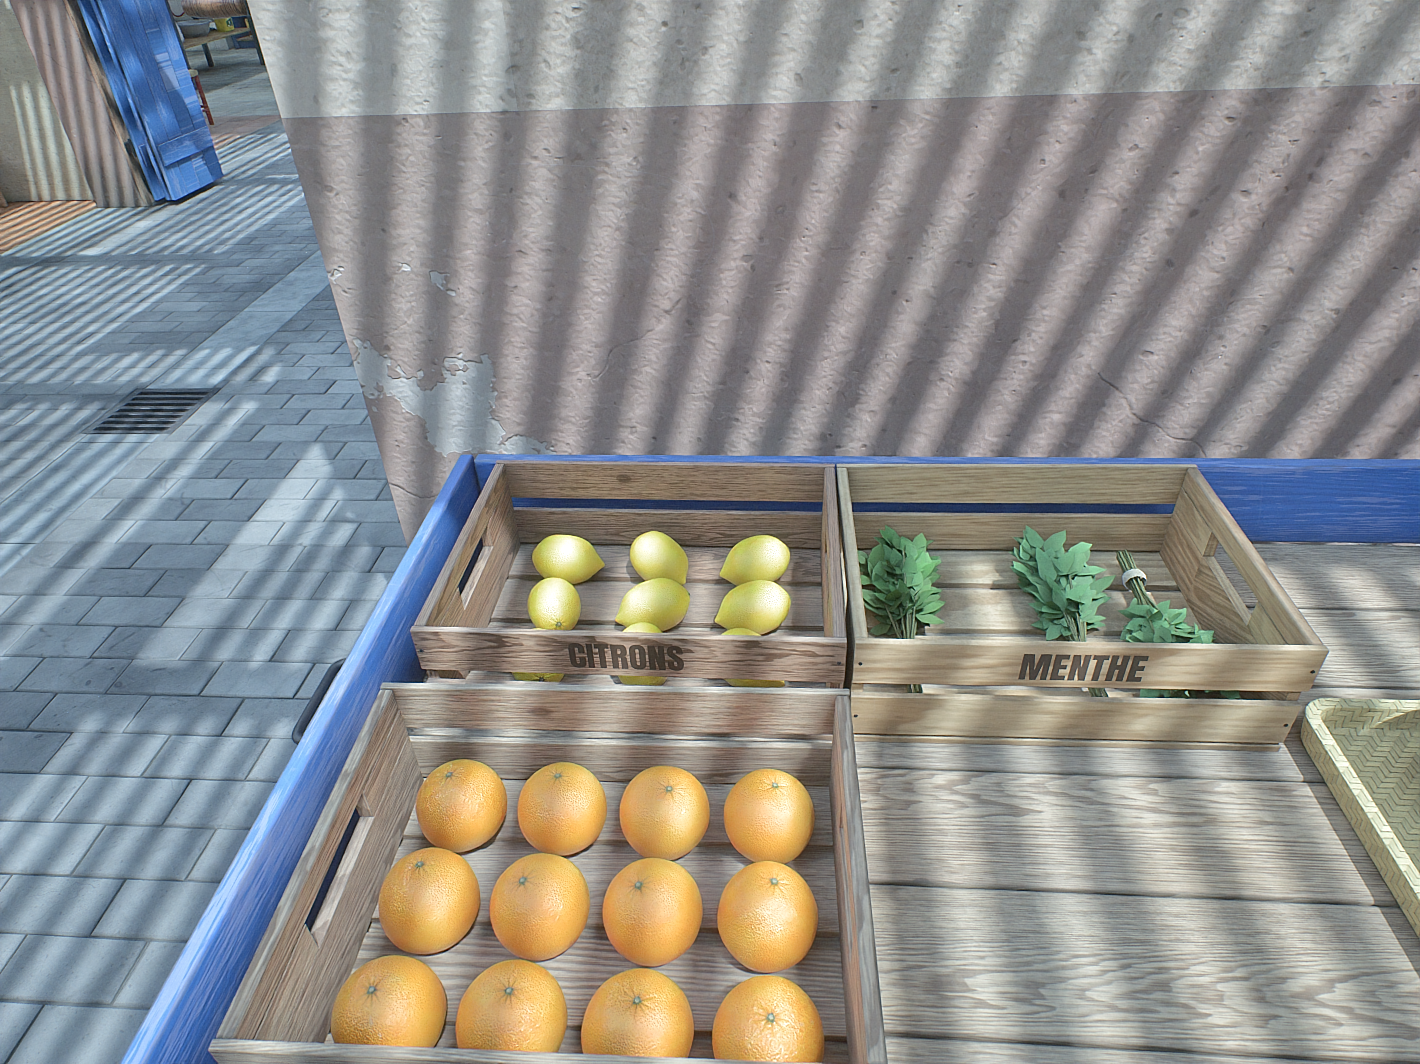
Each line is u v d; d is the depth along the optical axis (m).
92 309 3.571
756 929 0.643
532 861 0.685
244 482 2.458
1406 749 0.824
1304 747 0.840
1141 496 1.025
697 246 1.092
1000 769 0.834
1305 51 0.927
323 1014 0.646
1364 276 1.055
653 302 1.138
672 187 1.053
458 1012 0.613
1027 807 0.798
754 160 1.029
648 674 0.834
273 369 3.039
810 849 0.770
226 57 9.368
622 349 1.179
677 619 0.972
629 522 1.099
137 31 4.437
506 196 1.073
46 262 4.087
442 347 1.196
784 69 0.972
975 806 0.801
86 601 2.056
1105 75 0.953
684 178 1.046
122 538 2.255
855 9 0.934
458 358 1.204
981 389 1.175
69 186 4.891
